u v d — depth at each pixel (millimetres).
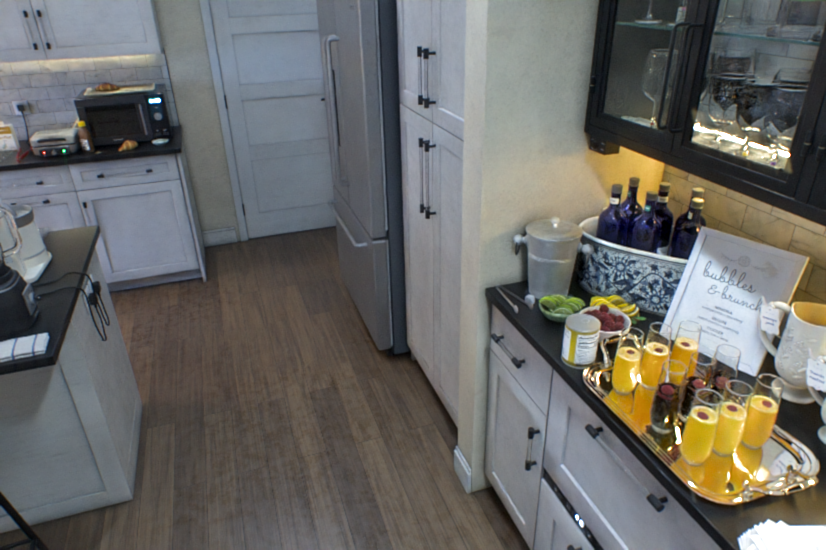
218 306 3656
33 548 1873
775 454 1221
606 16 1571
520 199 1789
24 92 3668
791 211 1152
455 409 2497
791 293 1399
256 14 3918
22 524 1852
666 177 1909
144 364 3128
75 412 2089
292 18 3986
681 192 1858
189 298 3755
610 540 1468
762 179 1202
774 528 1034
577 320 1497
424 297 2650
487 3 1500
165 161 3542
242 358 3156
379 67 2438
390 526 2182
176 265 3841
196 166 4200
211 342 3300
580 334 1453
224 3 3818
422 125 2265
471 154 1754
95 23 3352
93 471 2217
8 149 3512
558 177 1799
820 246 1448
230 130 4211
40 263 2074
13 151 3524
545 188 1801
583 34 1620
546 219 1822
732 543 1041
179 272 3953
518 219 1819
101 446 2172
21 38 3272
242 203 4425
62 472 2177
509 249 1857
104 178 3480
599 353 1558
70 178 3414
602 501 1486
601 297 1771
